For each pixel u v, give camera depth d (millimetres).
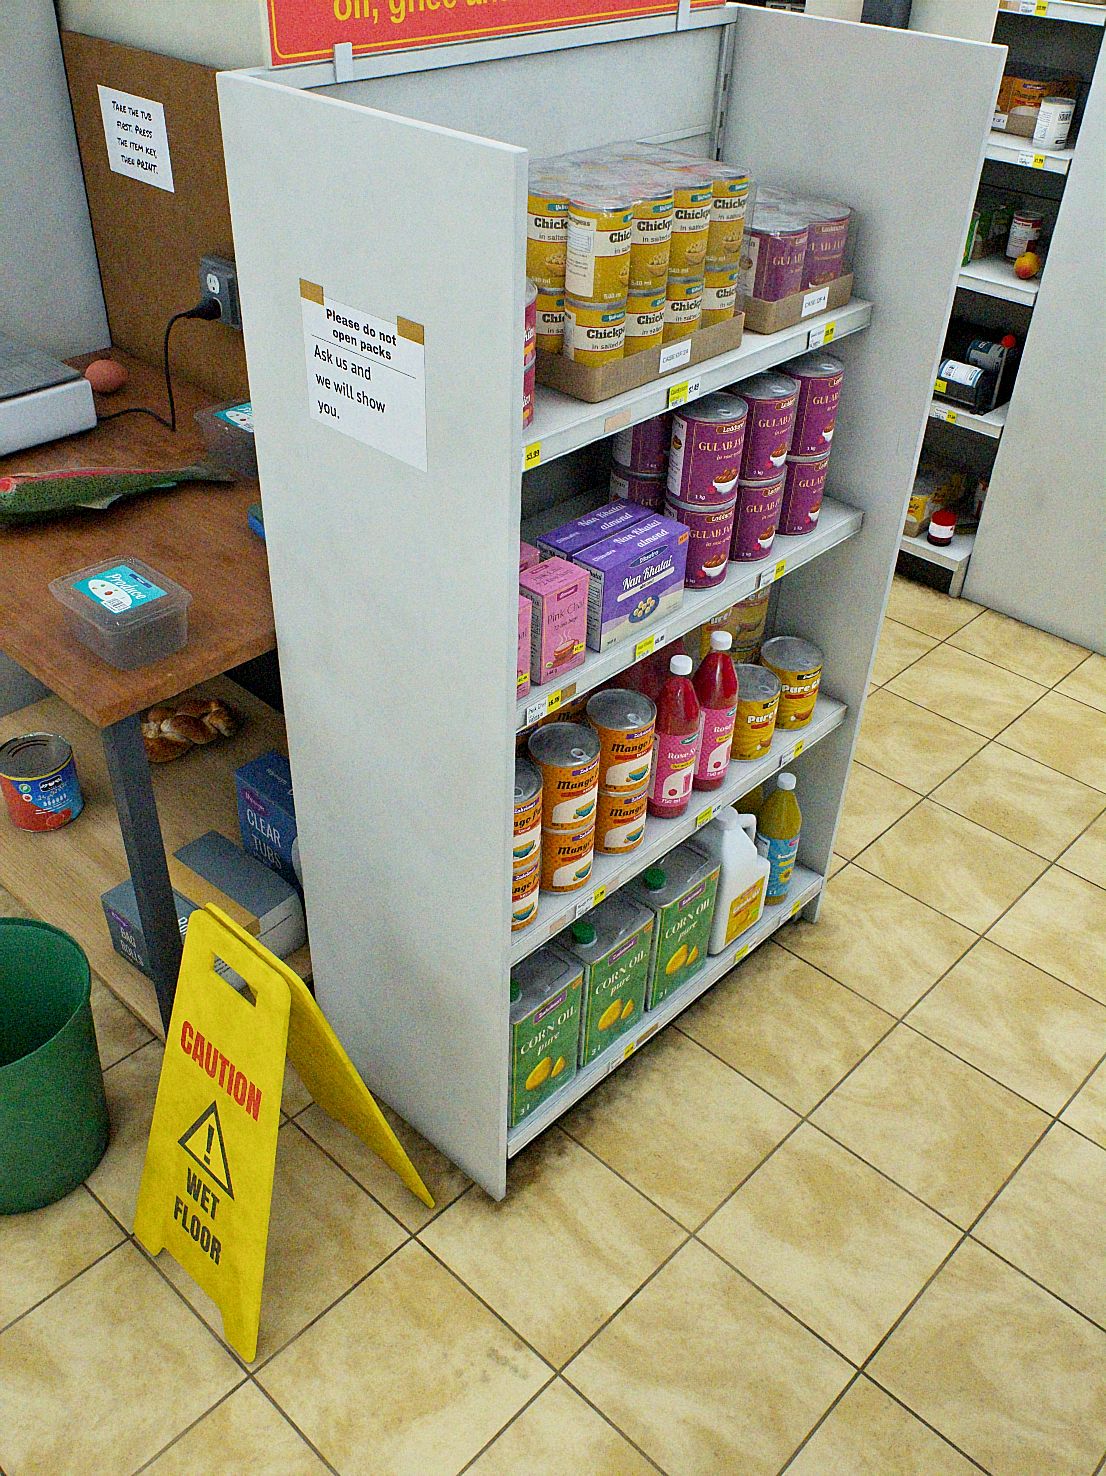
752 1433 1790
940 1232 2045
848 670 2253
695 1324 1912
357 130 1262
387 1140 1908
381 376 1394
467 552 1419
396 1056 2097
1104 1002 2441
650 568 1728
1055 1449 1785
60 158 2421
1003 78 3111
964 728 3131
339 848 1929
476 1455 1755
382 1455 1752
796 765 2434
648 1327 1907
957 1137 2189
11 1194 1983
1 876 2393
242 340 2293
